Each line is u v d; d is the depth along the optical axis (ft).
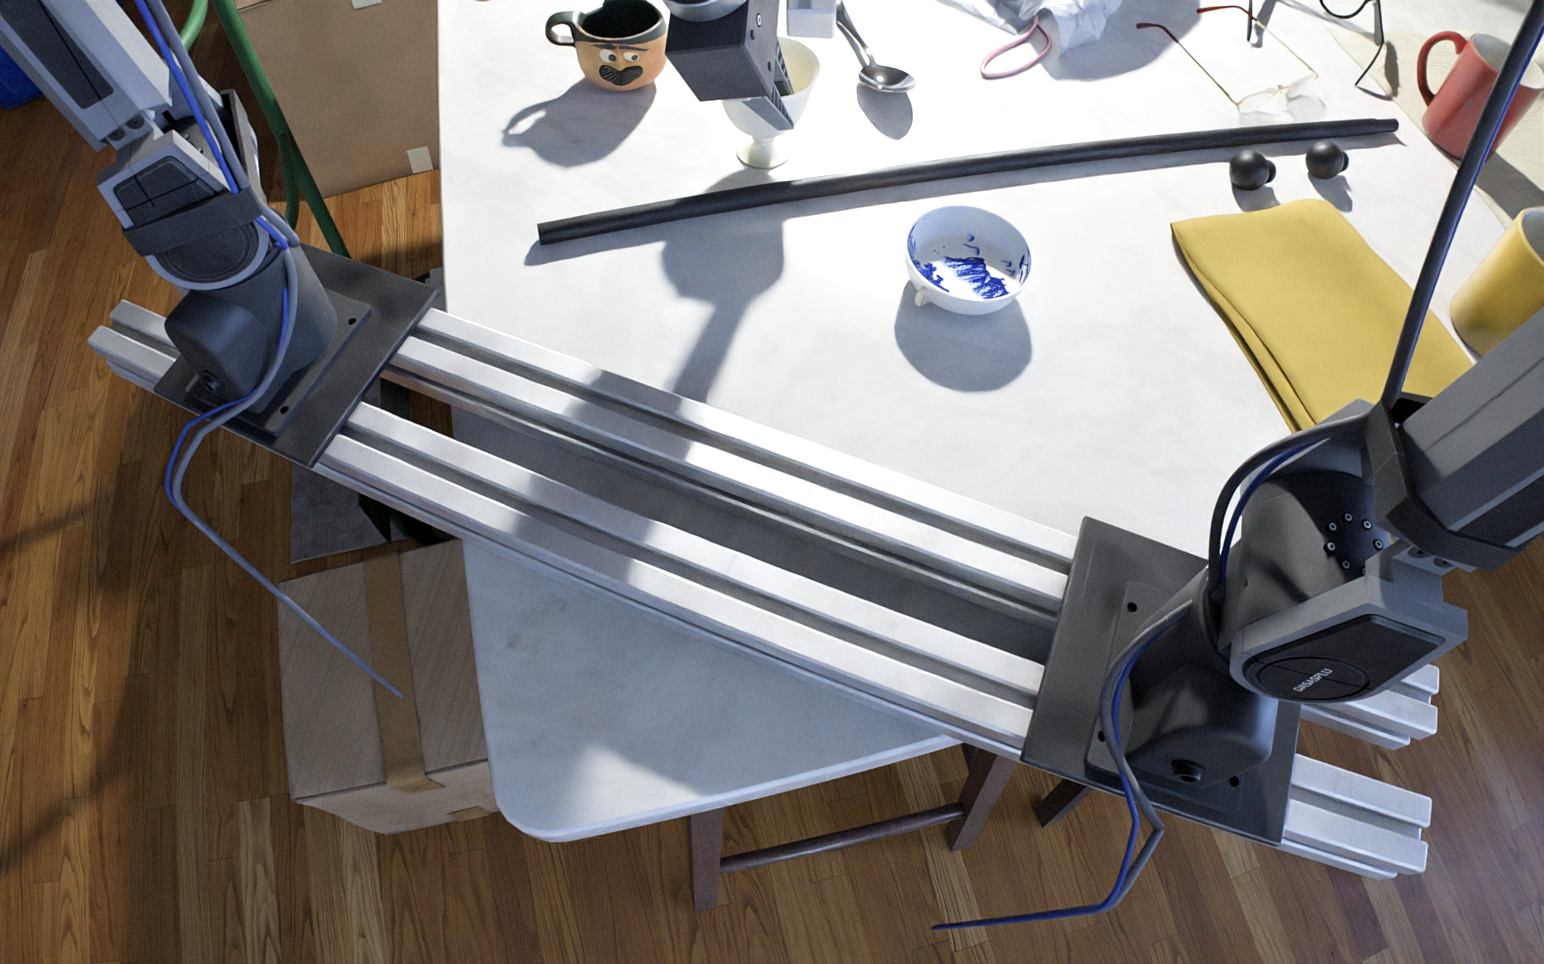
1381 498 0.800
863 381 1.833
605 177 2.144
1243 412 1.814
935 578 1.554
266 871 3.877
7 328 5.656
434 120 6.101
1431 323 1.859
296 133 5.752
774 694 1.491
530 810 1.376
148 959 3.589
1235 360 1.889
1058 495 1.701
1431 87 2.552
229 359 1.442
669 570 1.489
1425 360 1.832
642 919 3.865
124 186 1.122
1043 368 1.861
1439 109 2.310
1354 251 1.995
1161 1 2.693
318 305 1.593
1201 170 2.229
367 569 3.648
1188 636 1.150
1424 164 2.321
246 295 1.426
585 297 1.939
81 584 4.626
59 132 6.884
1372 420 0.828
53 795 3.969
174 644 4.470
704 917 3.878
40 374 5.432
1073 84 2.403
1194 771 1.160
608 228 2.013
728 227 2.057
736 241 2.034
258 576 1.801
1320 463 0.986
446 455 1.570
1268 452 0.953
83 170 6.580
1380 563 0.835
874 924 3.870
